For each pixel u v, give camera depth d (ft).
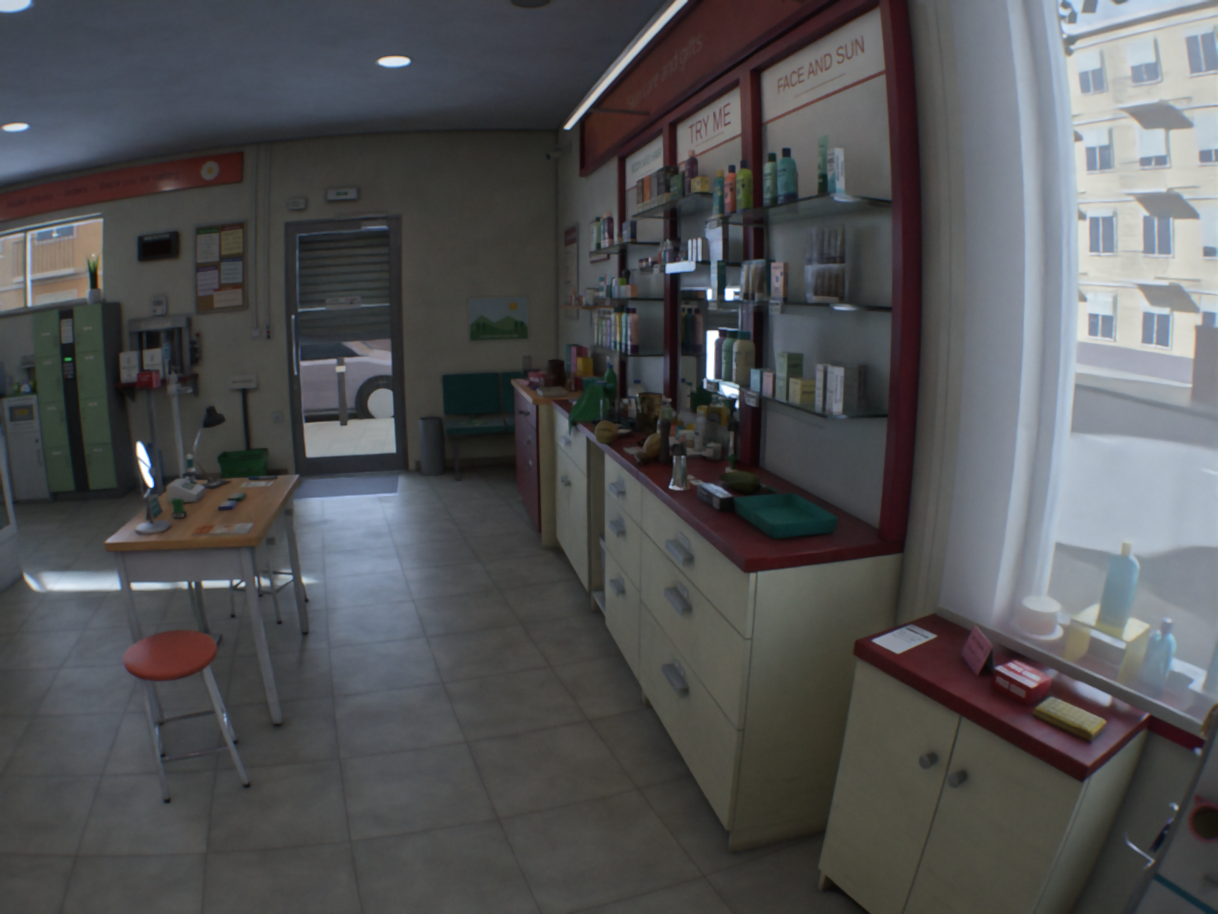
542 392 14.107
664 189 9.044
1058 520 4.109
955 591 4.977
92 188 16.847
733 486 7.268
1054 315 3.971
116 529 15.189
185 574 7.381
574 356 16.369
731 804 5.981
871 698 4.851
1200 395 3.088
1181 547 3.269
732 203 7.092
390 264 19.724
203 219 18.079
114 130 13.748
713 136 8.862
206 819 6.106
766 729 5.857
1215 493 3.045
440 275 20.125
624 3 10.325
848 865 5.088
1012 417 4.392
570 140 18.200
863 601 5.790
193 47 9.975
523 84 15.079
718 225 7.211
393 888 5.562
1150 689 3.447
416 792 7.003
